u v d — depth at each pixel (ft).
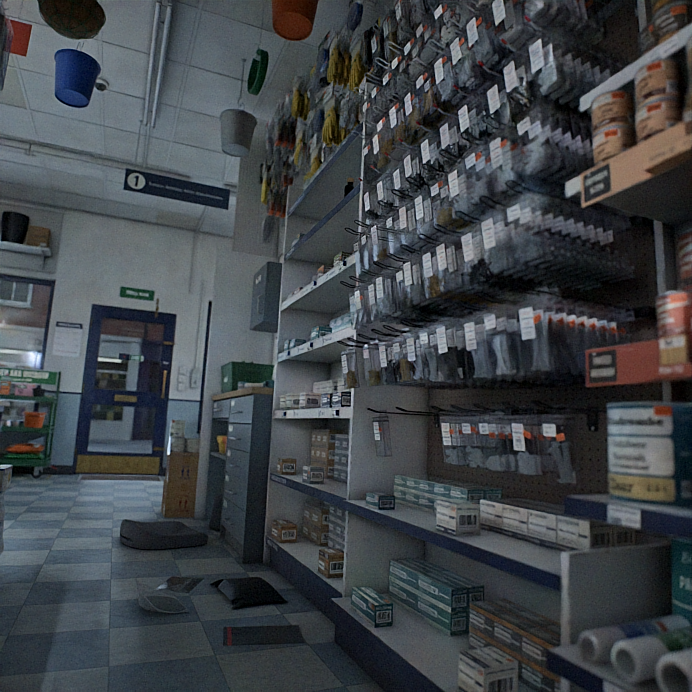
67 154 16.903
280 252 13.893
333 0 10.479
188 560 8.750
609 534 3.544
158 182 15.066
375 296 6.427
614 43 4.403
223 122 11.818
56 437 20.455
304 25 8.122
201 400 23.212
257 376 12.110
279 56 12.188
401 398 6.393
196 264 23.553
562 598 2.986
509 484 5.058
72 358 21.046
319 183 8.489
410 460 6.336
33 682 4.379
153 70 12.498
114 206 21.336
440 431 6.232
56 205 21.426
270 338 13.808
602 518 2.757
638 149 2.850
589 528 3.473
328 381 8.781
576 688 2.886
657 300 2.826
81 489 16.519
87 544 9.422
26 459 18.854
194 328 23.164
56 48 12.110
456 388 5.529
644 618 3.160
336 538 7.816
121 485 18.100
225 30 11.430
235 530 9.435
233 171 17.985
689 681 2.344
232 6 10.730
